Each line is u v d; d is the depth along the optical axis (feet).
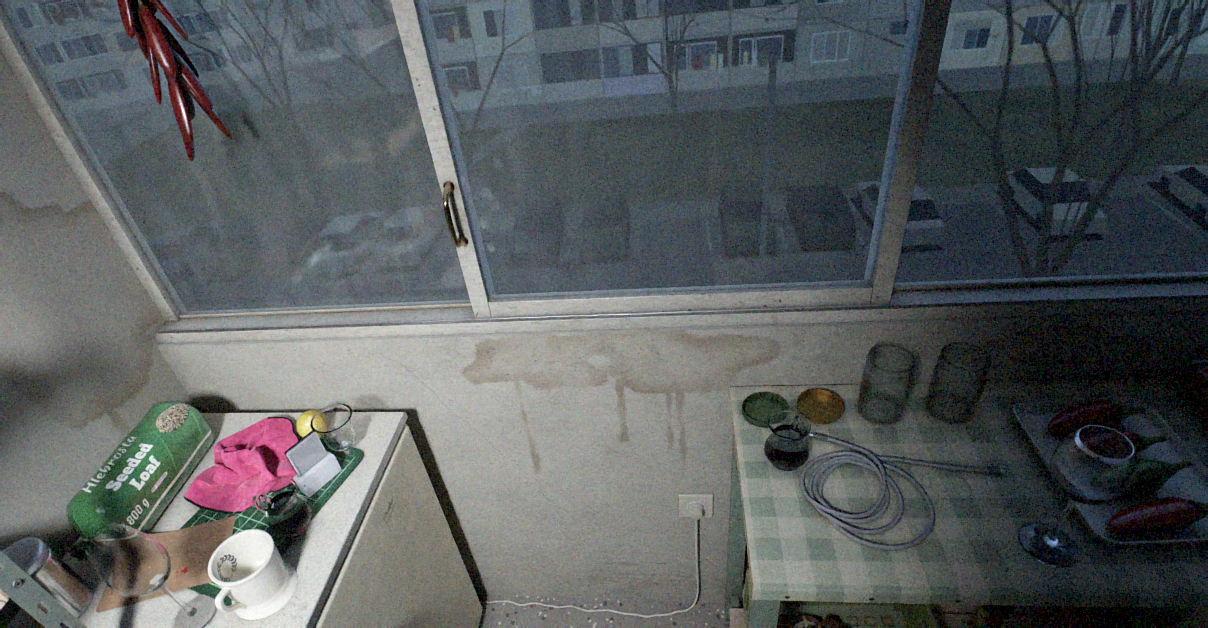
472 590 5.670
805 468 3.529
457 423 4.746
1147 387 3.715
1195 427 3.431
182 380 4.799
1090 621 4.816
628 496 5.056
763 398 4.044
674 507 5.080
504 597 6.194
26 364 3.638
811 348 3.962
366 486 3.892
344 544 3.562
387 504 4.092
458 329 4.215
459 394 4.554
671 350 4.094
